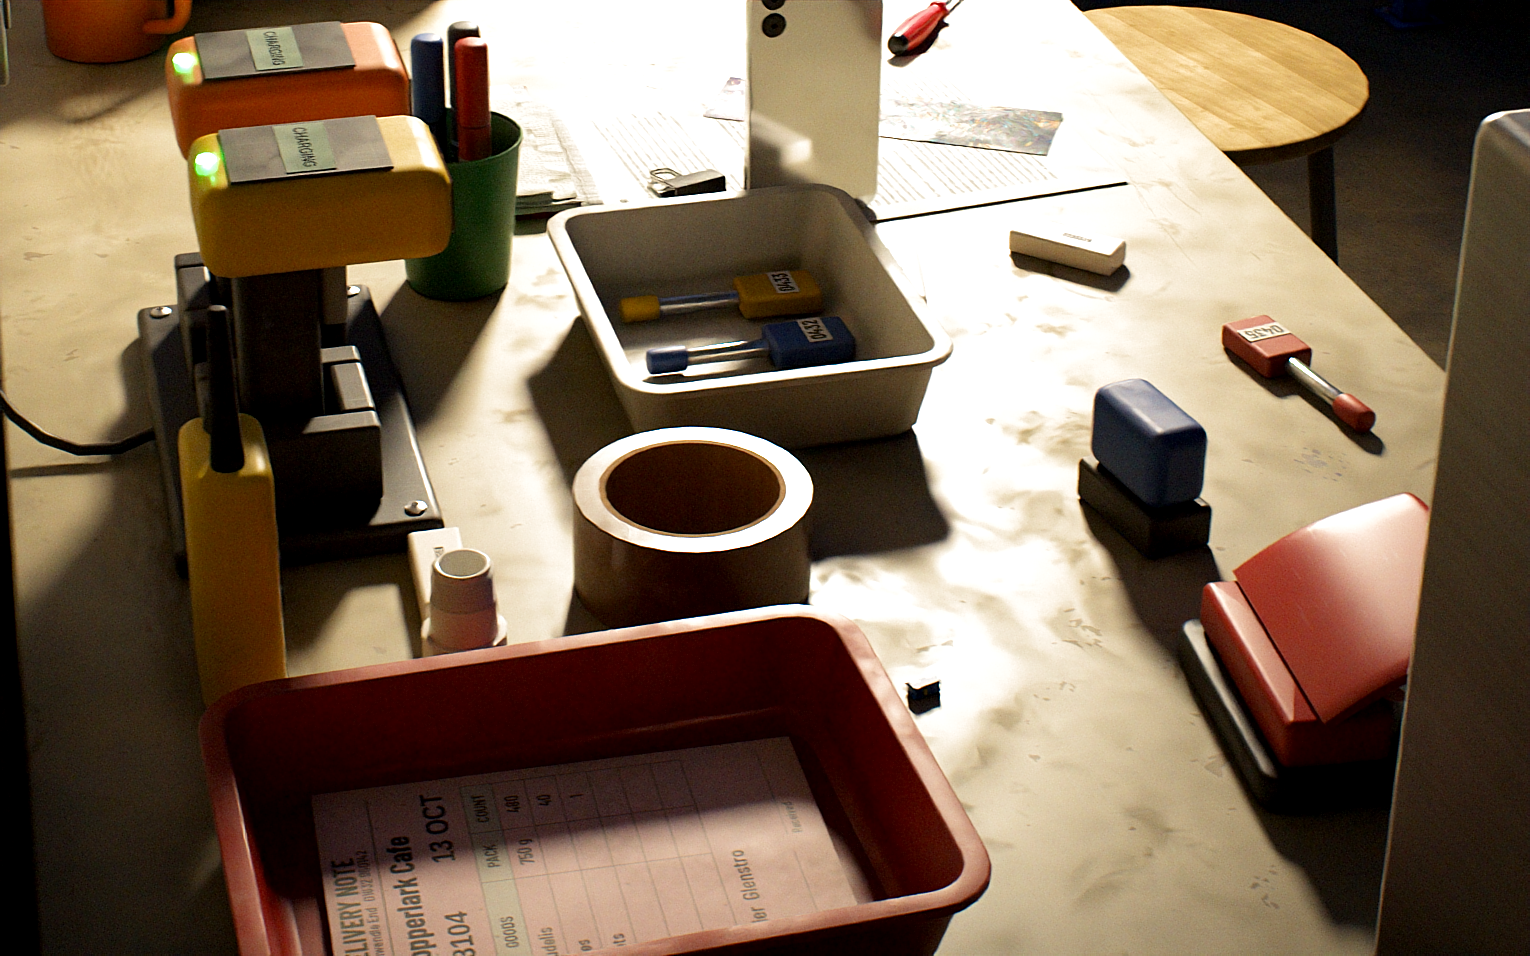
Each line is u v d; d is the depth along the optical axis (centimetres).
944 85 175.6
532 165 162.6
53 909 106.2
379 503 129.0
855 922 98.6
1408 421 138.4
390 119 128.8
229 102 132.8
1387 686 109.4
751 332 146.4
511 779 112.0
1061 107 172.8
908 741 107.9
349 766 112.3
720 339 145.8
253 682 116.0
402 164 124.4
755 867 107.1
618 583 121.3
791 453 135.9
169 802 111.9
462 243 148.4
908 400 135.6
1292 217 362.1
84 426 138.6
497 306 149.7
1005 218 159.0
